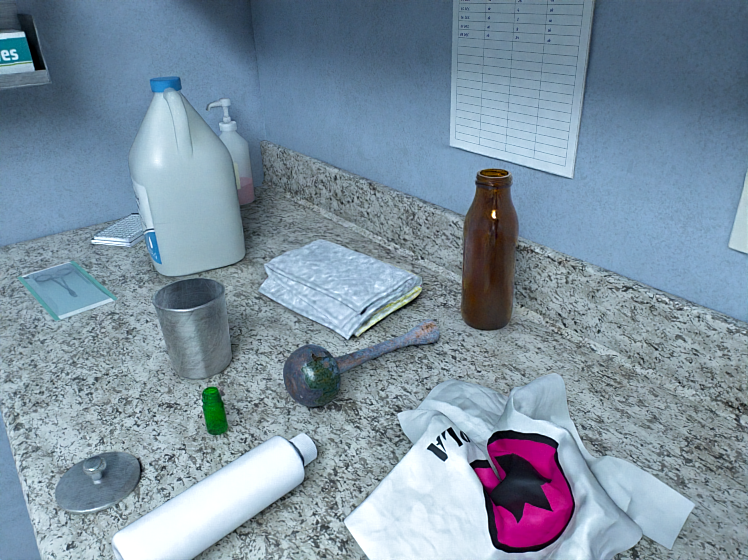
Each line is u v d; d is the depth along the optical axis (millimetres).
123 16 1105
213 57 1229
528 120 743
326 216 1183
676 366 658
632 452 580
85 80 1104
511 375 698
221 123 1205
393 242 1033
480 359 729
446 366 718
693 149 594
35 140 1090
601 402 649
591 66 657
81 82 1102
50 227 1156
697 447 583
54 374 731
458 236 890
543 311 795
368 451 594
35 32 920
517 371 704
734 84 547
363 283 824
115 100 1146
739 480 544
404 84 919
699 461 567
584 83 666
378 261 872
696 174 599
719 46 548
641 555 479
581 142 696
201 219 934
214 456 595
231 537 508
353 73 1017
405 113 937
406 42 887
